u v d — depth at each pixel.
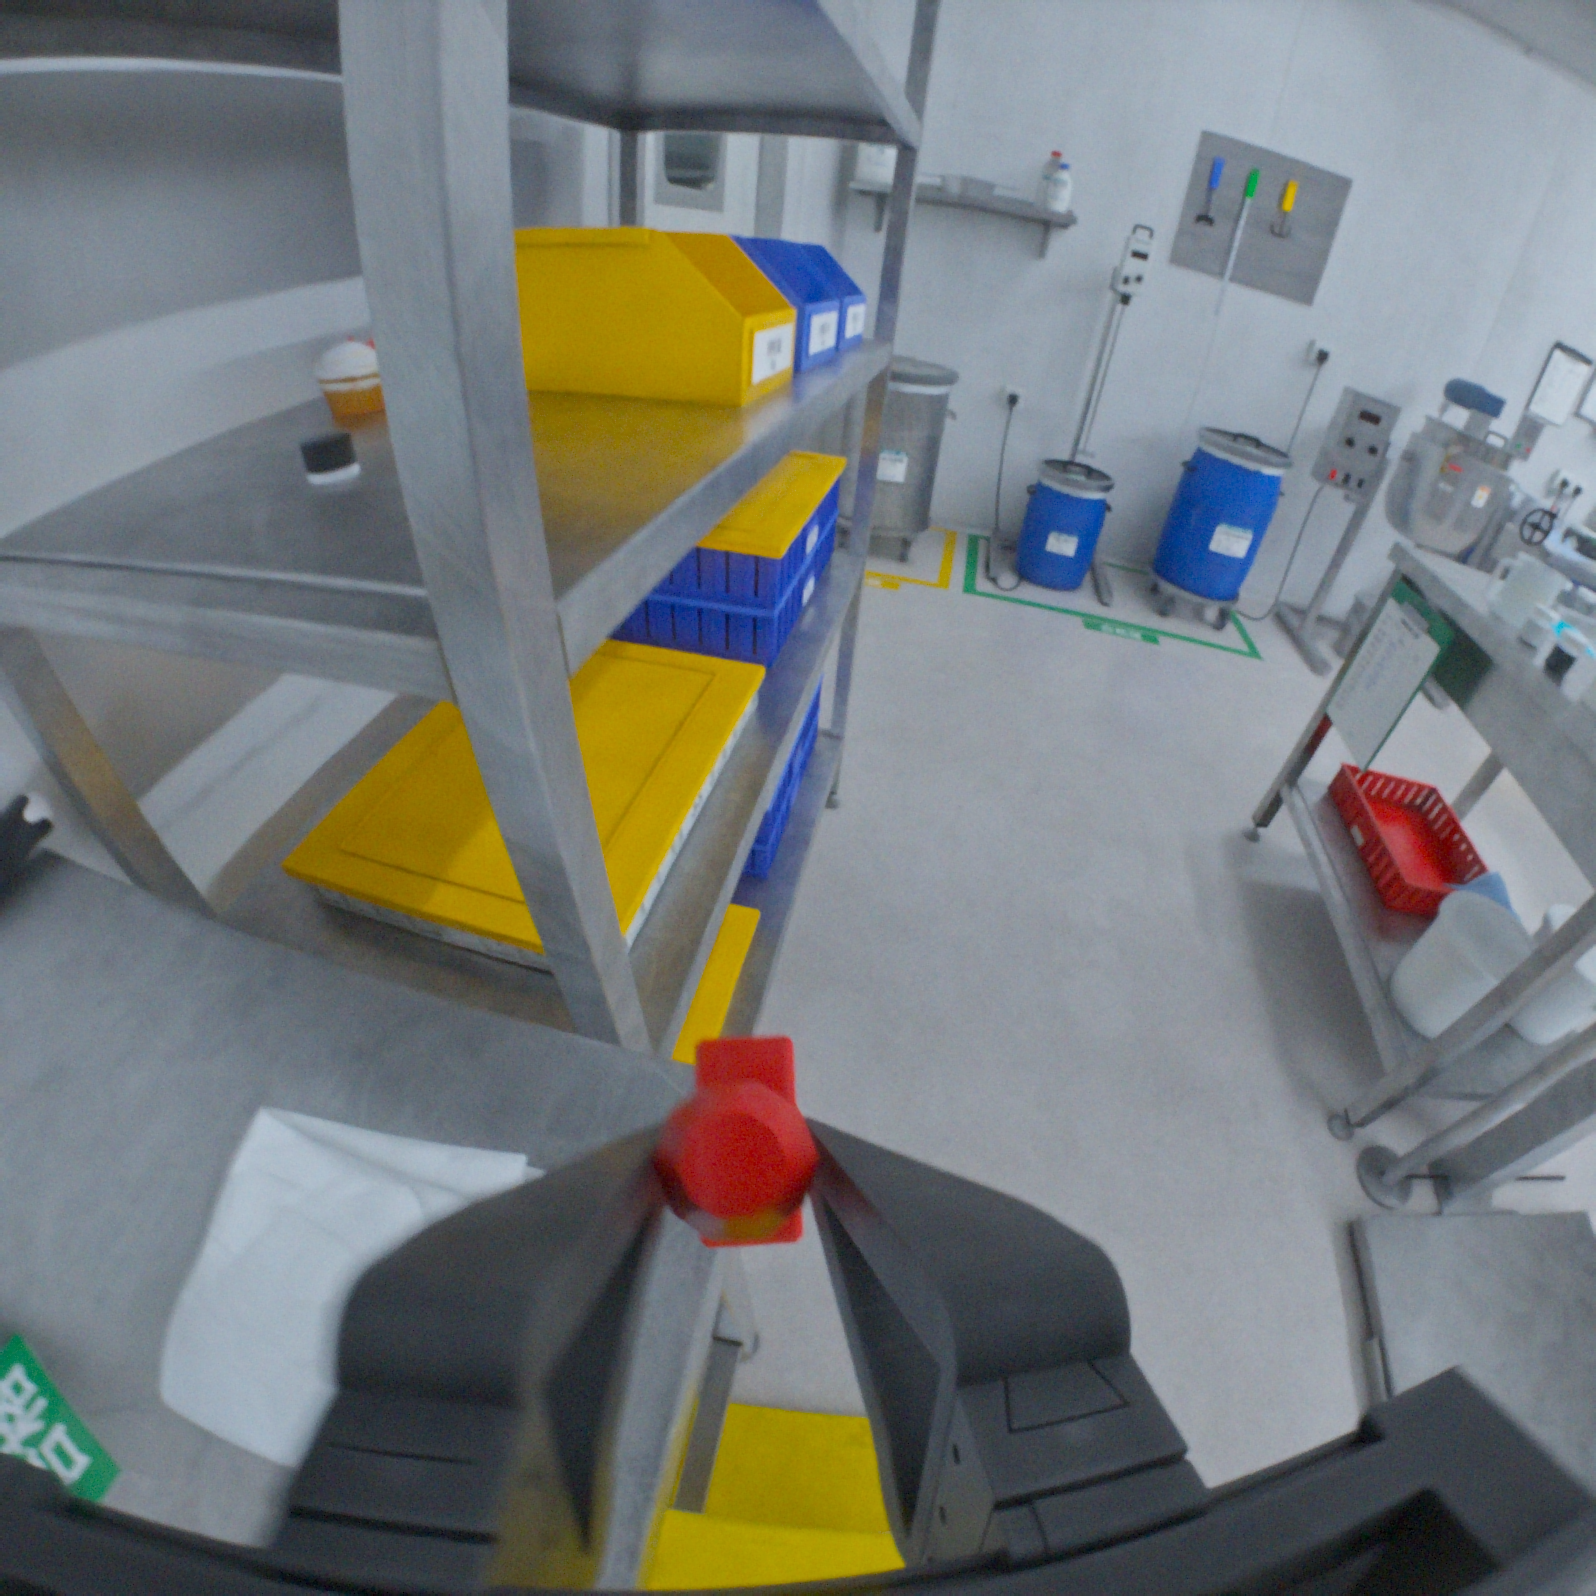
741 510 0.806
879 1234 0.080
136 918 0.261
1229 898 1.508
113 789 0.347
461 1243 0.061
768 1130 0.097
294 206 0.416
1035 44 1.732
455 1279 0.054
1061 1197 0.981
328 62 0.331
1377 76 1.551
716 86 0.578
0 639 0.251
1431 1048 0.910
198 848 0.505
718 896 0.584
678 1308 0.201
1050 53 1.745
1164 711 2.079
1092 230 2.138
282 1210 0.182
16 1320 0.130
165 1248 0.169
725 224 1.461
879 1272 0.079
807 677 0.851
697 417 0.448
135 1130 0.195
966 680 2.044
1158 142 1.889
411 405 0.155
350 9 0.089
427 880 0.487
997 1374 0.056
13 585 0.216
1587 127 1.406
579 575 0.248
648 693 0.699
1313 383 2.300
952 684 2.016
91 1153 0.182
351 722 0.689
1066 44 1.716
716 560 0.762
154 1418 0.130
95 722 0.385
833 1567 0.201
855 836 1.505
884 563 2.614
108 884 0.270
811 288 0.689
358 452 0.351
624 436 0.398
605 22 0.370
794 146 1.574
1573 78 1.308
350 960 0.478
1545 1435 0.647
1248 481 2.209
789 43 0.424
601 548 0.268
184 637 0.223
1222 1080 1.158
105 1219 0.168
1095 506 2.433
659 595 0.796
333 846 0.494
